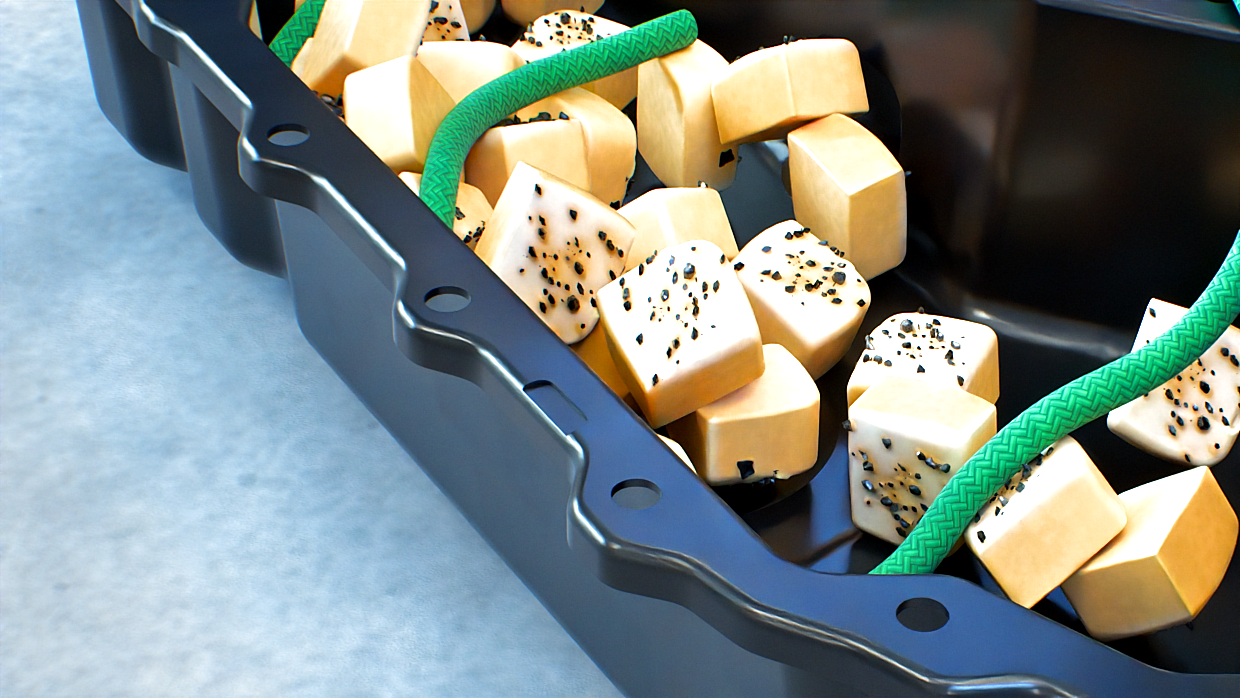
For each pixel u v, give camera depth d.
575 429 0.531
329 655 0.631
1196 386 0.651
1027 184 0.701
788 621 0.489
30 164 0.785
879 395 0.630
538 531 0.600
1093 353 0.709
